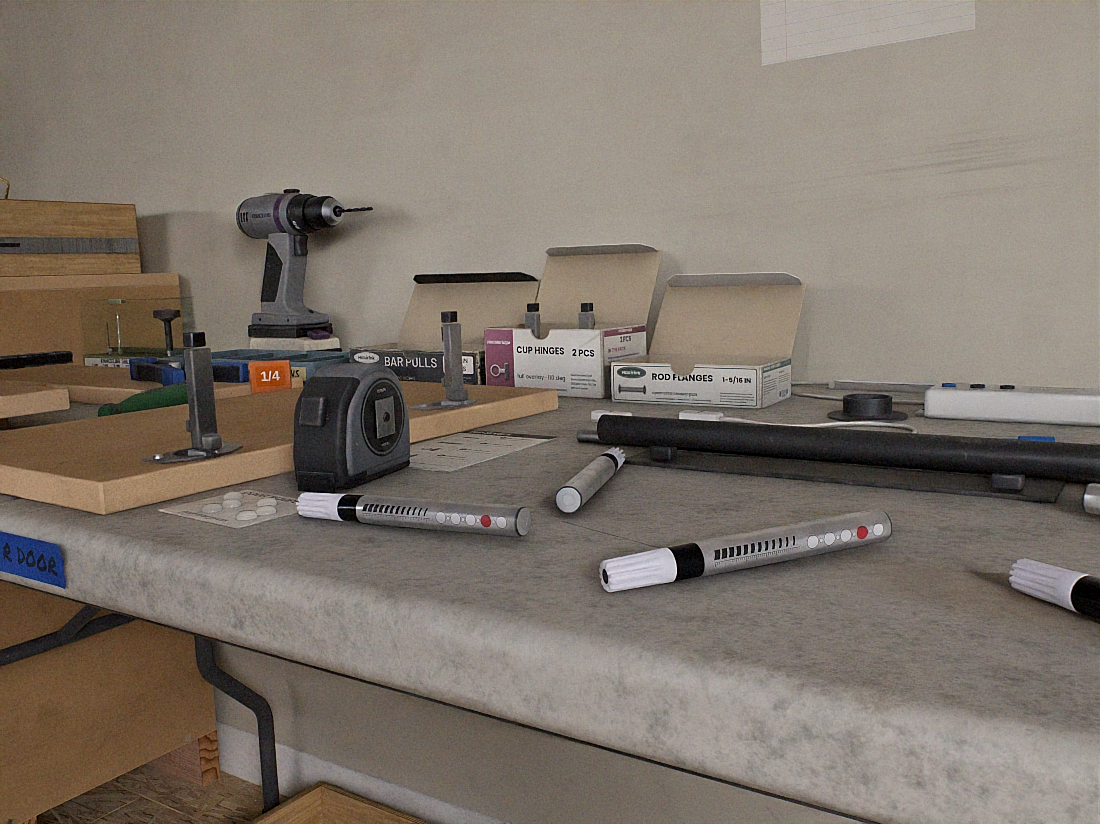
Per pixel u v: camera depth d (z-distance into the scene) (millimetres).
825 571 424
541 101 1239
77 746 1528
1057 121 932
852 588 401
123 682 1588
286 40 1465
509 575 432
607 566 403
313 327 1401
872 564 431
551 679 362
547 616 380
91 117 1751
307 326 1392
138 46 1654
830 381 1012
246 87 1525
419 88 1341
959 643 341
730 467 628
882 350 1050
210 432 630
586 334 990
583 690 355
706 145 1127
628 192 1189
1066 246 942
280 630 443
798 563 436
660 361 1026
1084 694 299
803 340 1096
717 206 1129
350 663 421
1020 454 536
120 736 1589
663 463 648
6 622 1427
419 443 762
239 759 1747
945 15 971
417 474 652
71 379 1157
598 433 677
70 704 1515
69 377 1181
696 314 1030
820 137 1055
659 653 344
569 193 1235
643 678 341
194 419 622
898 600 385
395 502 511
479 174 1306
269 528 524
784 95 1070
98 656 1549
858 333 1061
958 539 465
